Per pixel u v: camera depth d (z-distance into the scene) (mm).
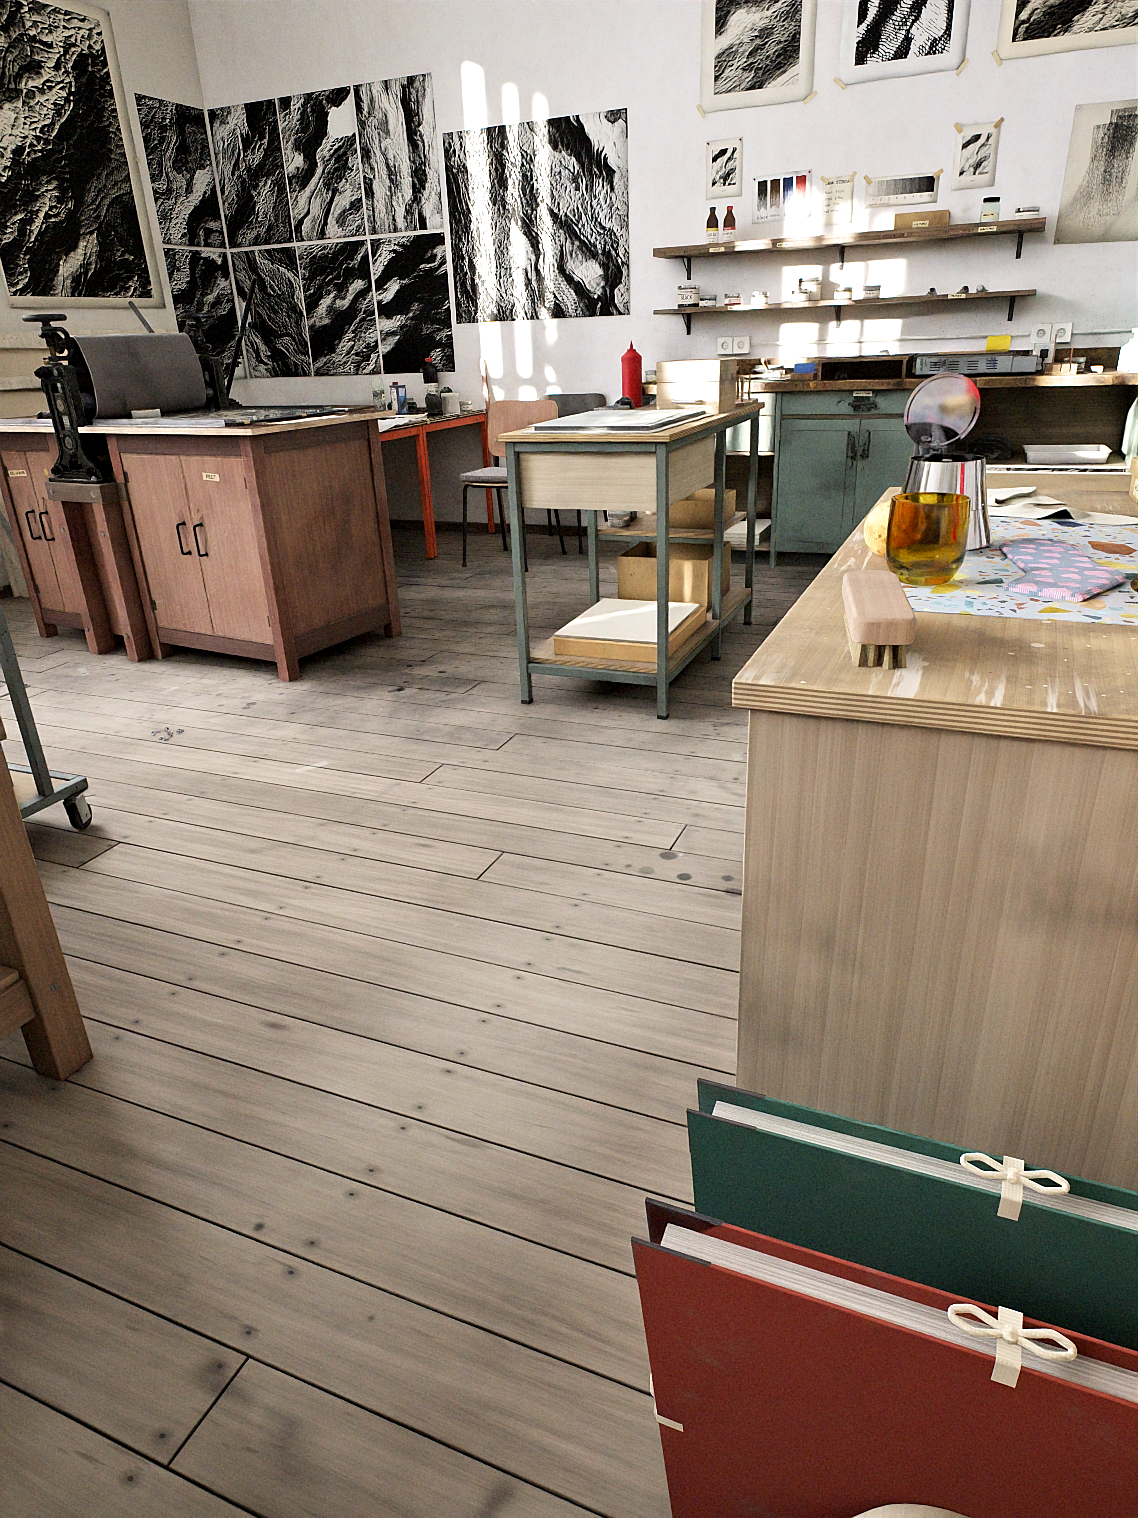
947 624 877
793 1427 655
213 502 3523
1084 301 4585
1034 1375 512
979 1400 547
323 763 2935
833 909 820
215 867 2376
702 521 3600
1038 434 4846
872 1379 579
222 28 5724
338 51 5509
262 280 6254
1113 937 734
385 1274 1318
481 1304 1271
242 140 5940
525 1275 1307
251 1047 1757
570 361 5666
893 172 4688
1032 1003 781
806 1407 632
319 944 2050
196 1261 1349
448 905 2170
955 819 748
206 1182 1476
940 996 812
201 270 6095
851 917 816
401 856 2385
